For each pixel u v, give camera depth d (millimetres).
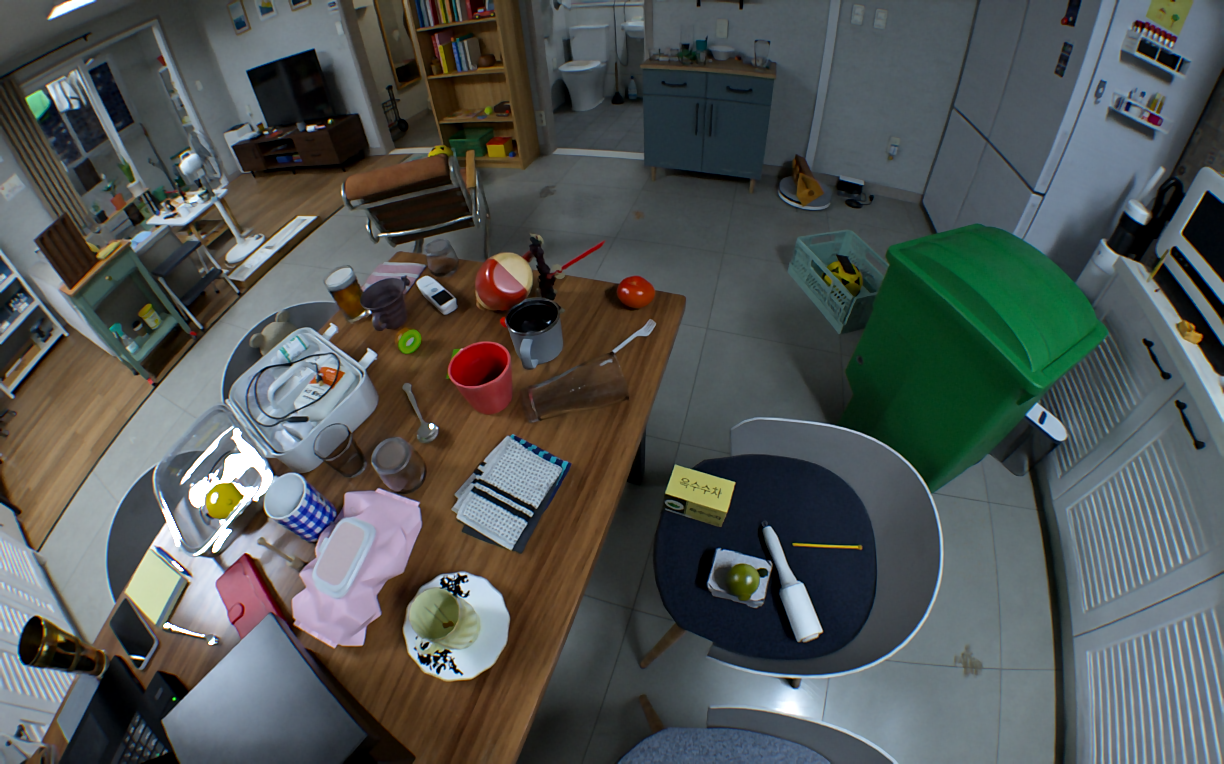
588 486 693
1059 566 1031
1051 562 1073
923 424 1074
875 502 844
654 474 1503
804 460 955
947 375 958
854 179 2705
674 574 810
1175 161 901
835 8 2004
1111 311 968
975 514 1255
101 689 392
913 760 797
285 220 3132
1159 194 809
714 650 710
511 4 2466
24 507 1361
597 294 1003
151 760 288
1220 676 317
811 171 2552
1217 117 666
